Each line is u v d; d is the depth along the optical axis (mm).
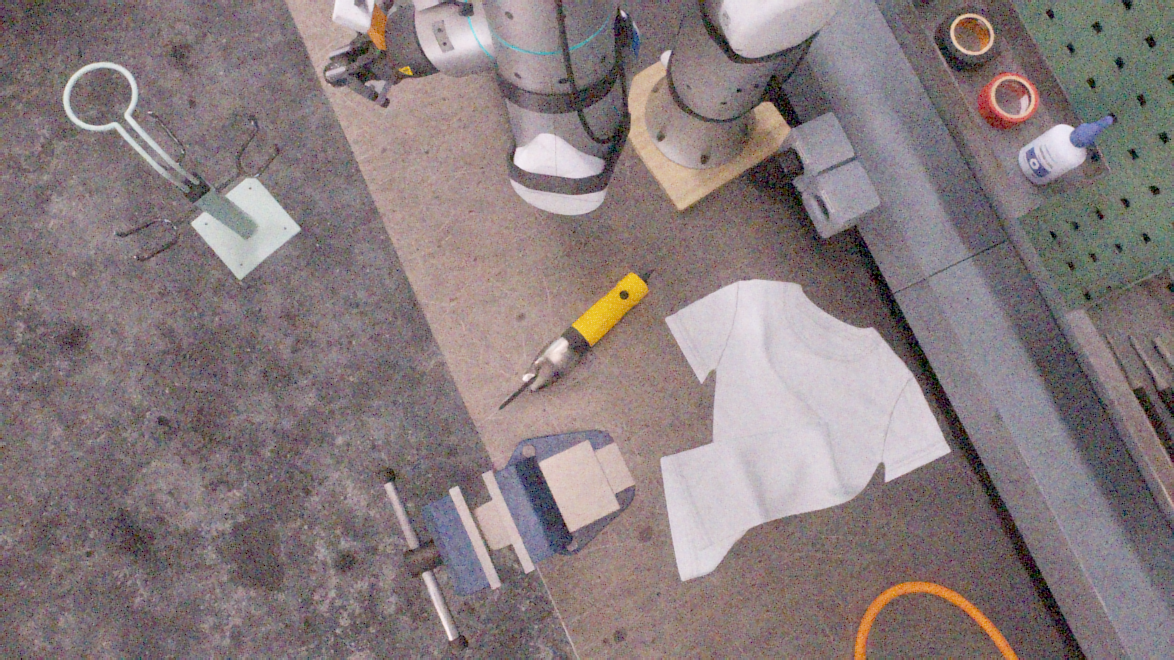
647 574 1073
